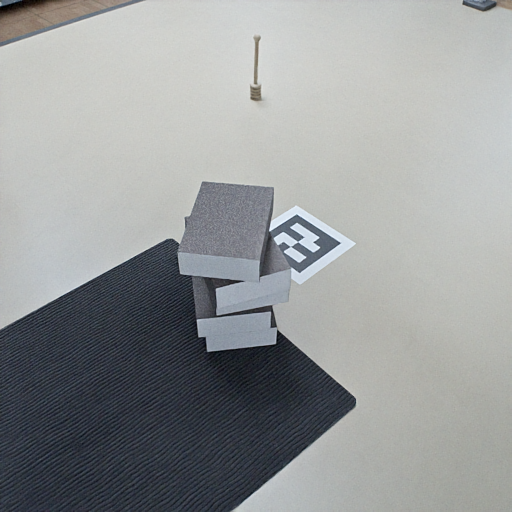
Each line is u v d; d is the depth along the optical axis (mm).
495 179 775
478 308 602
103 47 1087
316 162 797
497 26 1197
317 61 1040
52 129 862
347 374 541
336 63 1035
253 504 448
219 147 824
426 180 770
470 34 1157
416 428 498
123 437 488
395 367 546
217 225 494
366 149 824
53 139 841
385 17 1214
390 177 774
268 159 802
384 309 600
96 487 454
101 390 522
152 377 534
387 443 488
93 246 669
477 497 451
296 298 611
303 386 528
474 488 456
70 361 546
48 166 789
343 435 494
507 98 951
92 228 692
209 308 527
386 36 1135
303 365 545
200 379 533
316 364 546
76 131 857
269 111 901
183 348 559
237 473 465
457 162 803
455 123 884
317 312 597
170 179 766
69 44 1100
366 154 814
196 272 484
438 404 516
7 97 941
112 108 908
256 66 891
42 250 663
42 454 474
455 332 578
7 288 618
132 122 875
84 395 518
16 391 519
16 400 512
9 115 896
